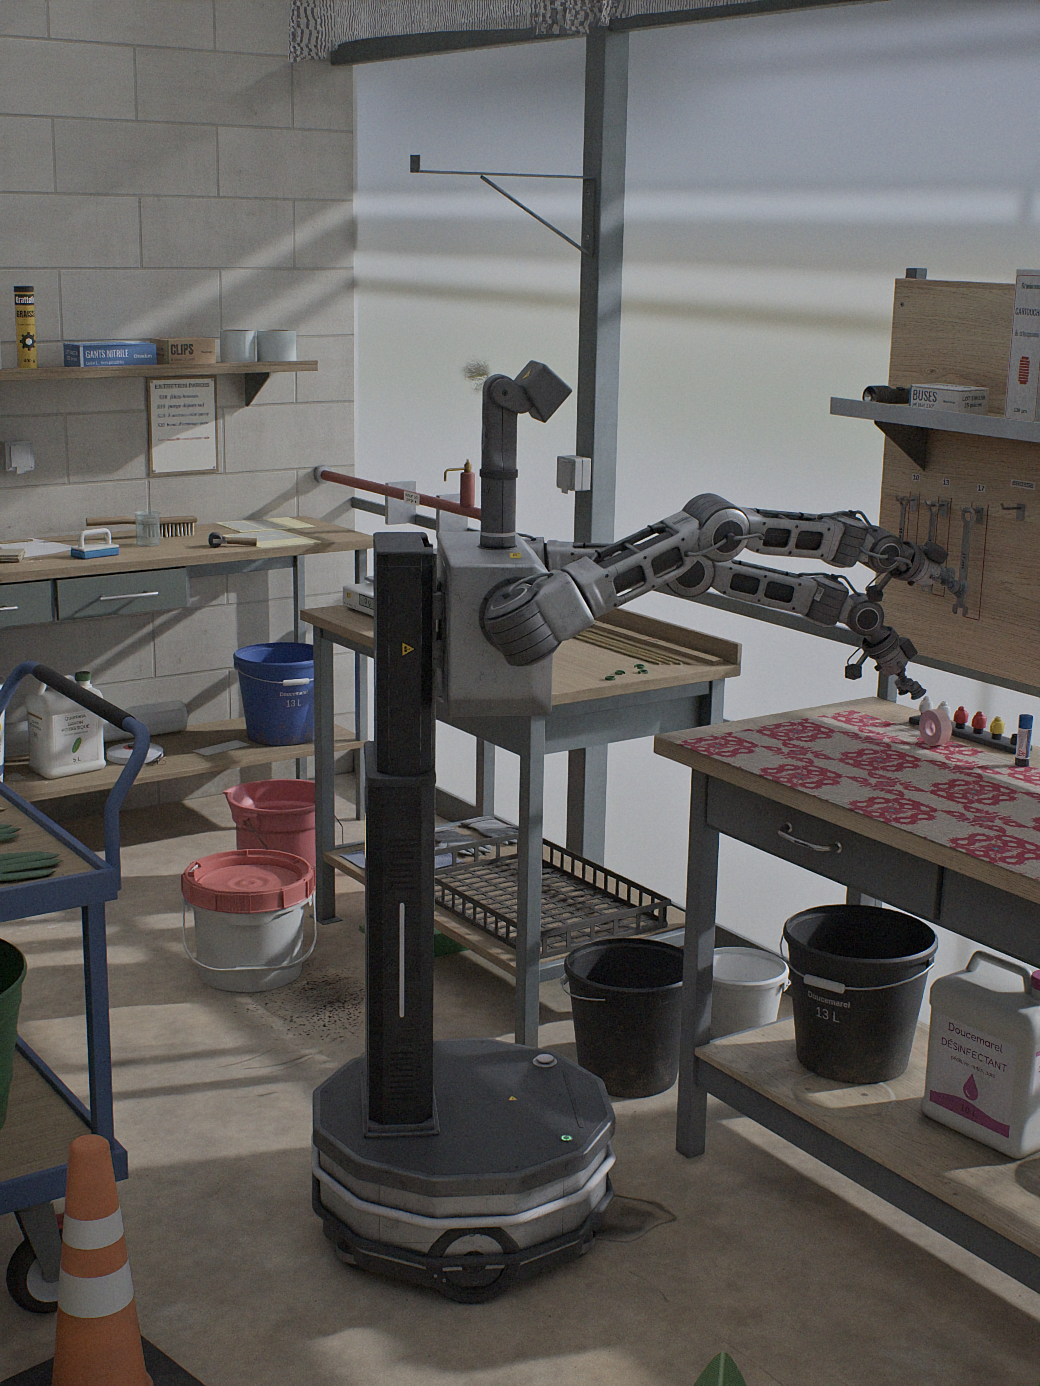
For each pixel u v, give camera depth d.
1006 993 3.244
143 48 5.305
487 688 3.012
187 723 5.705
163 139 5.396
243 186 5.569
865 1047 3.462
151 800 5.837
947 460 3.562
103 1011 2.997
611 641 4.413
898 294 3.614
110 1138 3.055
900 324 3.620
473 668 3.001
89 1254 2.783
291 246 5.701
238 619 5.874
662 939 4.317
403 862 3.123
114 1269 2.805
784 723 3.610
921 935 3.579
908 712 3.716
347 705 6.175
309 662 5.542
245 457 5.766
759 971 4.251
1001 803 3.130
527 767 3.979
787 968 4.152
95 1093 3.023
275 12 5.508
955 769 3.323
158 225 5.444
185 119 5.421
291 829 5.028
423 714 3.082
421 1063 3.221
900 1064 3.513
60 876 2.936
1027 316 3.192
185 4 5.347
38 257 5.262
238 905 4.357
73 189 5.278
